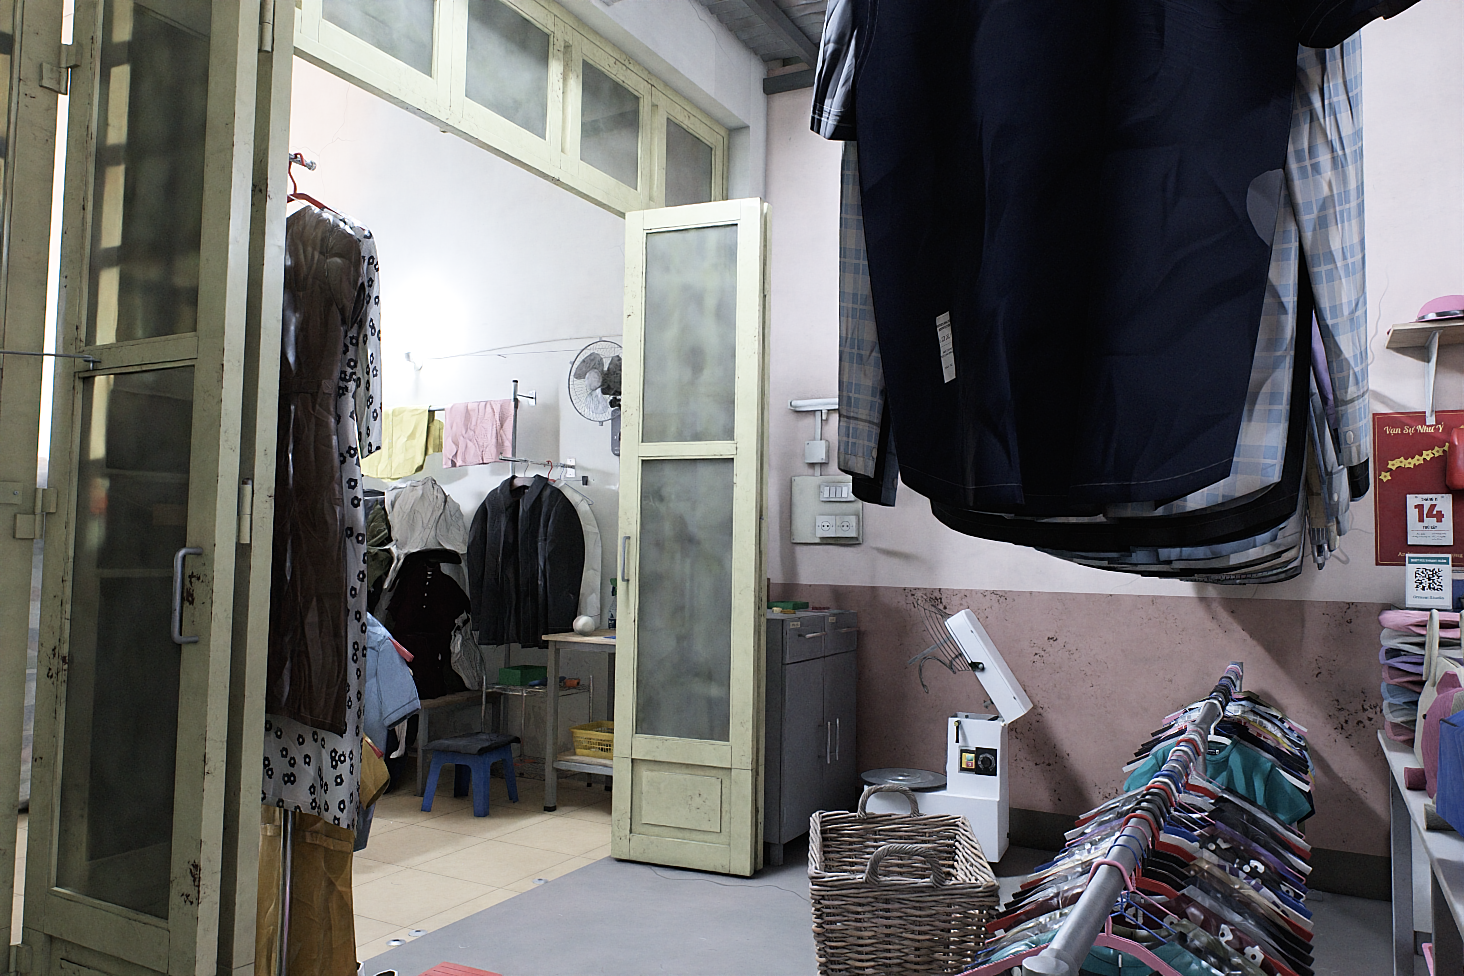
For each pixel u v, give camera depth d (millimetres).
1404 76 3430
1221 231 893
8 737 1959
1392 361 3398
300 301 1962
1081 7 987
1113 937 1182
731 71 4290
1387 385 3400
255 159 1888
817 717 3823
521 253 5190
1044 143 993
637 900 3214
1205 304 882
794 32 4195
